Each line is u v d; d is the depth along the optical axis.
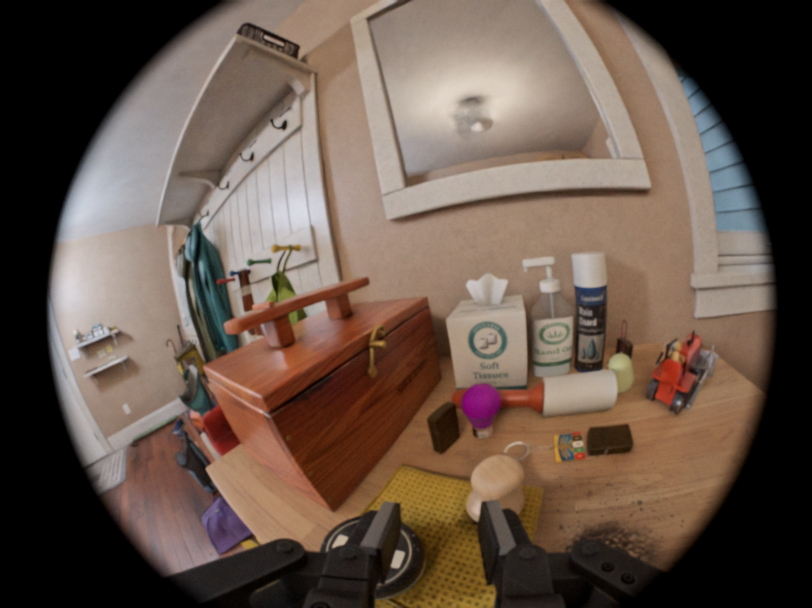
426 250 0.490
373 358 0.261
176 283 1.792
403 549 0.107
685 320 0.263
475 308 0.379
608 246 0.328
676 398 0.151
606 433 0.183
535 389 0.272
